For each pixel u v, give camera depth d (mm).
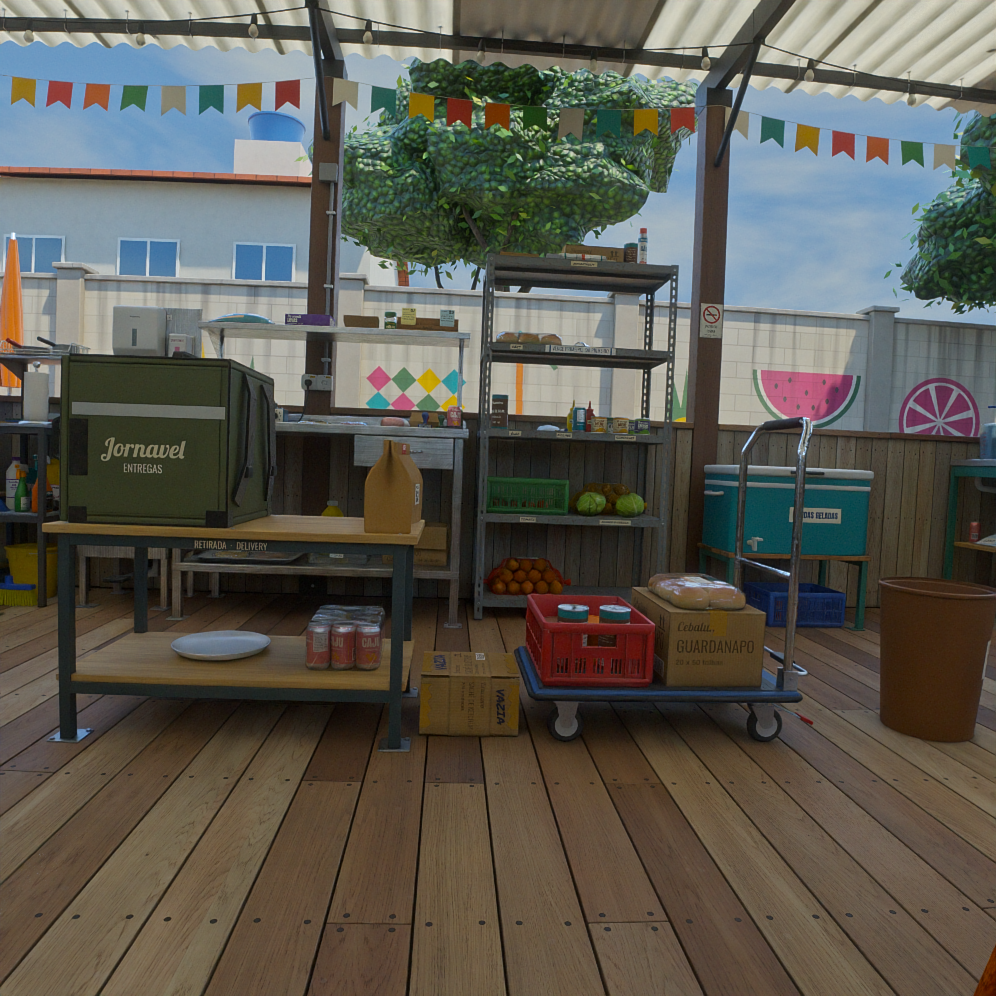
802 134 3686
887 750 1844
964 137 6196
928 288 7978
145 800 1431
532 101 9501
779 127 3671
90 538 1682
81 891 1125
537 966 999
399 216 9336
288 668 1843
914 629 1922
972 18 3182
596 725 1979
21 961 951
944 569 3840
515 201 8943
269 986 934
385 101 3534
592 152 8612
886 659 2019
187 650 1923
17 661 2313
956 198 7414
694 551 3789
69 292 7786
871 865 1283
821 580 3678
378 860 1260
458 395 3581
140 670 1763
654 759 1756
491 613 3420
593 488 3541
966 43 3387
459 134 8692
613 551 3771
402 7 3415
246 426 1782
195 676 1739
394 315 3495
